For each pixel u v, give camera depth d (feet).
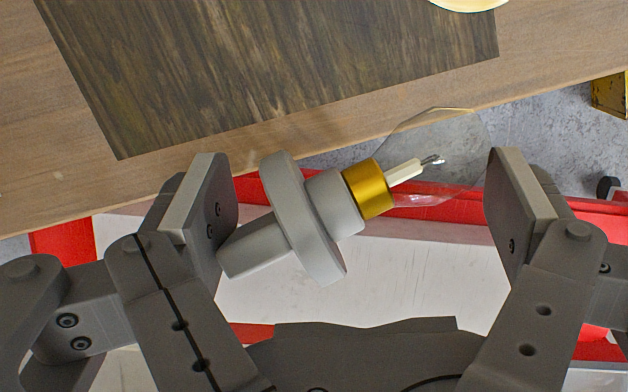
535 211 0.354
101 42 0.753
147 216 0.366
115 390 1.461
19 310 0.267
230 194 0.439
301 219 0.371
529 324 0.242
